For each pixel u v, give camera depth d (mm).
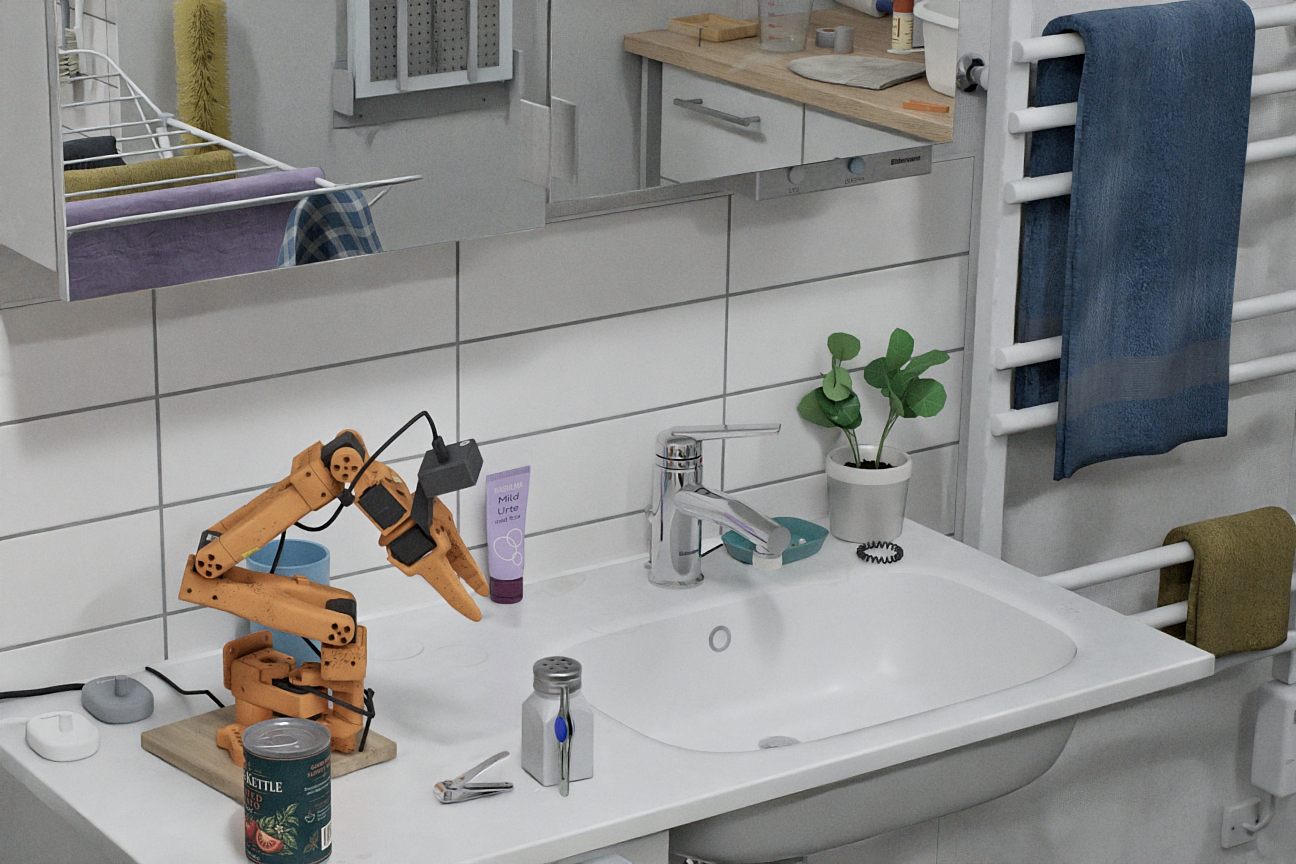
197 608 2747
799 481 3087
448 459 2395
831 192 3006
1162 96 3065
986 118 3028
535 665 2492
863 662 2982
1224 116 3123
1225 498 3438
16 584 2641
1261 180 3328
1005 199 3031
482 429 2860
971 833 3368
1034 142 3058
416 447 2825
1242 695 3547
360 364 2767
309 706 2498
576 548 2958
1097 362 3120
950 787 2697
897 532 3045
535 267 2841
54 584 2661
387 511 2423
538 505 2919
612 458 2951
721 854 2615
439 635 2810
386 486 2416
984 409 3107
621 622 2843
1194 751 3529
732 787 2502
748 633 2917
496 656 2763
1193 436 3220
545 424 2897
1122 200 3082
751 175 2798
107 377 2632
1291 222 3372
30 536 2635
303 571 2680
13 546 2629
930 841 3332
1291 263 3390
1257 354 3401
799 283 3017
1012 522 3269
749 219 2960
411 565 2452
